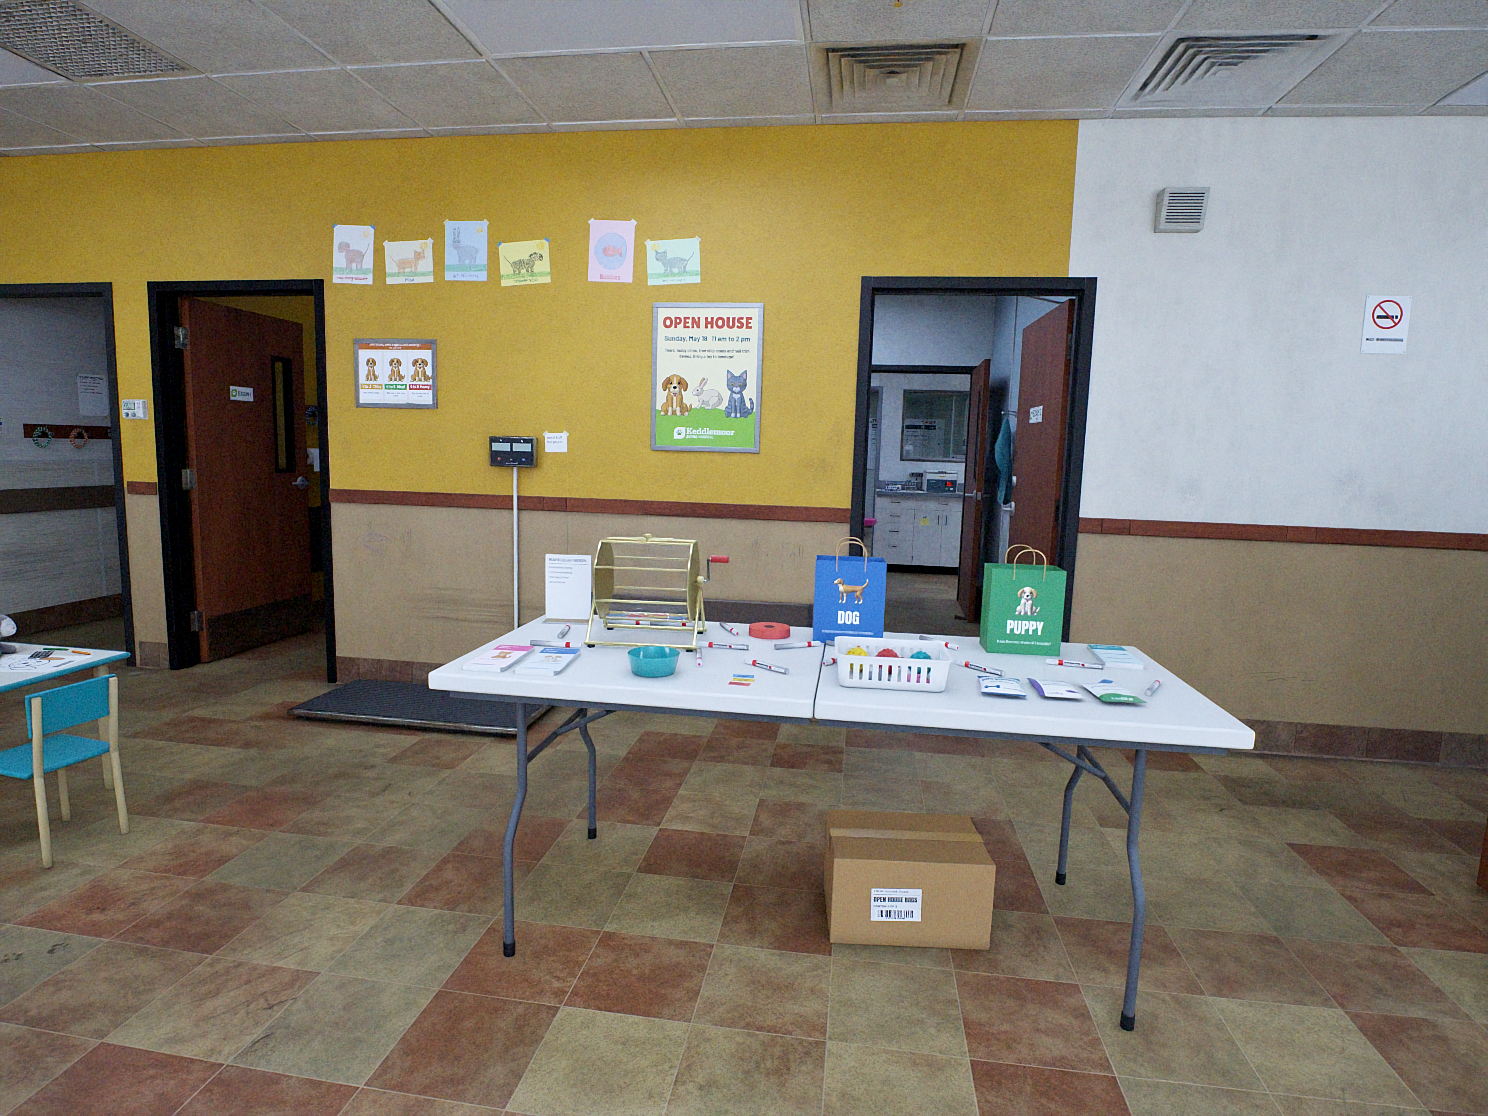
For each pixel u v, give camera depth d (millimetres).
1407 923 2250
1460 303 3277
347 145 3884
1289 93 3072
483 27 2779
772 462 3773
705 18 2687
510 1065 1652
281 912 2162
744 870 2469
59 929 2040
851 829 2242
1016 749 3570
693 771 3225
